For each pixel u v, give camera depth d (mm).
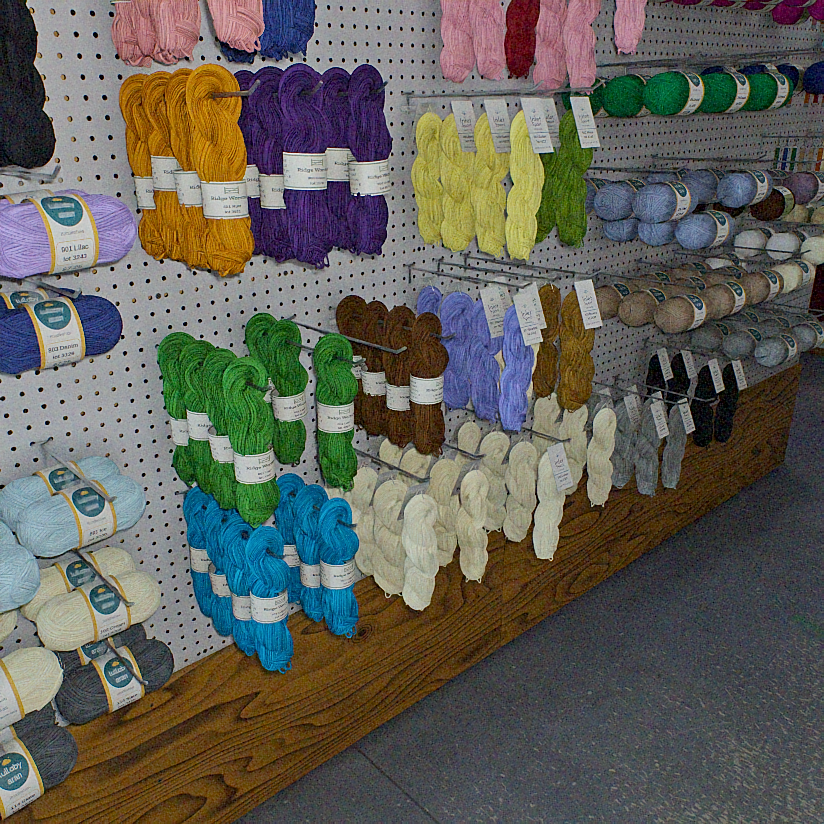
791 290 2073
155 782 1436
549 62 1521
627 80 1533
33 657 969
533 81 1602
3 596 892
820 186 1979
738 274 2035
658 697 1917
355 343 1386
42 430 1135
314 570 1284
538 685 1960
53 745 1013
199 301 1243
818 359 4256
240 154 945
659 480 2428
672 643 2102
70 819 1336
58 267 843
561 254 1819
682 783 1680
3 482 1119
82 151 1066
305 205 989
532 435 1771
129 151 1070
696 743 1782
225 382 1039
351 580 1251
